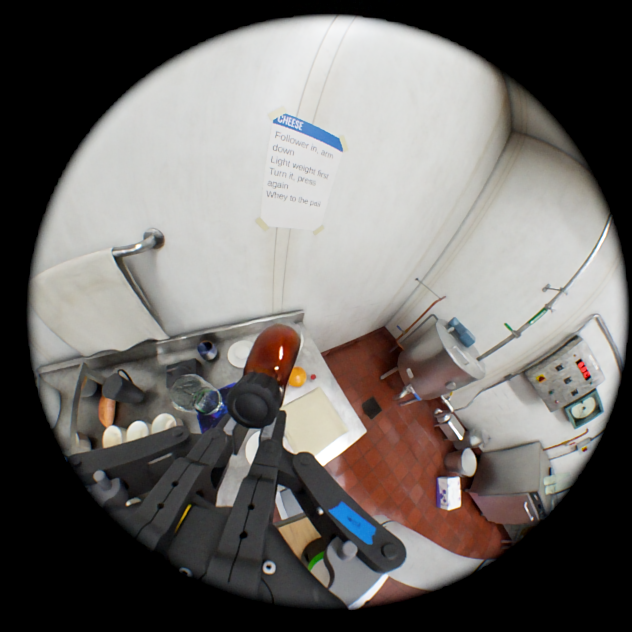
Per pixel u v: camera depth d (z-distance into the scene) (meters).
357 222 0.496
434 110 0.189
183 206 0.201
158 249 0.221
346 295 0.859
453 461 0.777
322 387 0.532
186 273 0.309
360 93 0.146
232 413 0.058
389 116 0.209
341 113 0.185
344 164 0.305
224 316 0.498
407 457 0.904
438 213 0.679
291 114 0.160
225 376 0.440
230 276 0.403
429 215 0.656
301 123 0.184
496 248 0.757
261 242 0.381
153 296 0.278
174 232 0.224
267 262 0.443
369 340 1.919
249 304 0.529
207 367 0.434
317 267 0.577
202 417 0.313
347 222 0.476
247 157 0.201
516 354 0.711
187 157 0.136
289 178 0.282
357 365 1.570
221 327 0.497
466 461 0.759
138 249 0.158
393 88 0.134
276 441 0.055
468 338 0.888
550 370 0.392
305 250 0.486
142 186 0.115
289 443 0.352
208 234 0.280
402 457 0.902
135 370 0.288
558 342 0.394
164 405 0.278
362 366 1.577
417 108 0.187
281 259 0.463
